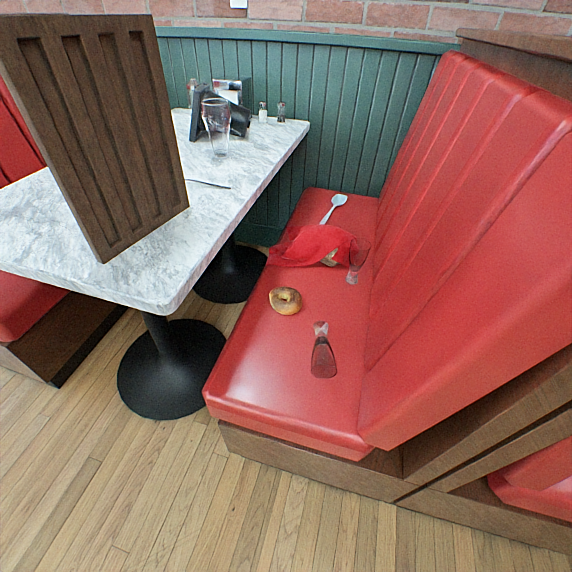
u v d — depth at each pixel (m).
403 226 0.763
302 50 1.075
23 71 0.316
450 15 0.904
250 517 0.842
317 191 1.362
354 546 0.800
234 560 0.770
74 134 0.398
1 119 0.986
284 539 0.807
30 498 0.844
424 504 0.719
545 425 0.350
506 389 0.360
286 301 0.856
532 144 0.315
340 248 0.937
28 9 1.233
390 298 0.664
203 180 0.762
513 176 0.338
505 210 0.330
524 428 0.381
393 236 0.822
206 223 0.614
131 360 1.179
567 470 0.431
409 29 0.959
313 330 0.784
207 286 1.500
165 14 1.120
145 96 0.474
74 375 1.145
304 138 1.301
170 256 0.532
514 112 0.373
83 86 0.386
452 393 0.376
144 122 0.481
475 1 0.864
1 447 0.941
